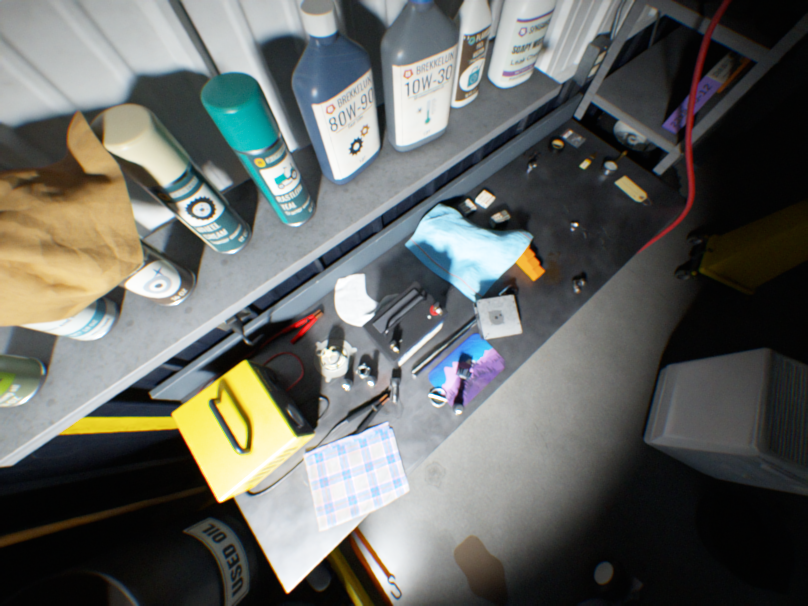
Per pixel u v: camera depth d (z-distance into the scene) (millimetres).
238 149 357
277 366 909
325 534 759
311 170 542
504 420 1663
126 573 749
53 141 358
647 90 1254
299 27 436
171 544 907
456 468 1576
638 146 1486
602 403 1700
